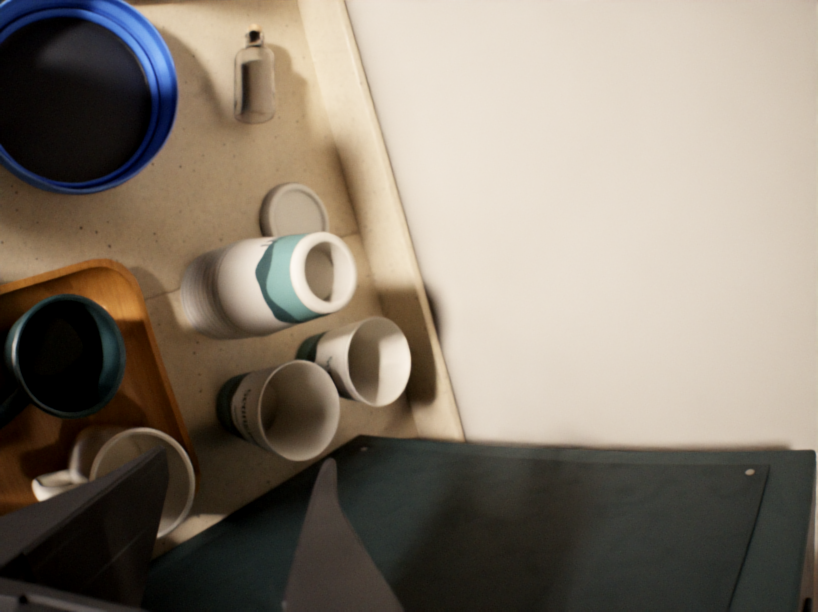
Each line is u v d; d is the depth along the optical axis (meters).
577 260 0.493
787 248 0.372
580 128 0.455
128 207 0.436
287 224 0.550
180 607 0.323
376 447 0.530
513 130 0.495
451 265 0.584
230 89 0.519
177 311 0.463
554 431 0.561
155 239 0.453
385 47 0.553
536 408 0.567
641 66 0.404
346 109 0.590
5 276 0.353
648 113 0.414
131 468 0.143
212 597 0.331
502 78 0.485
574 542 0.302
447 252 0.582
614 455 0.390
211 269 0.430
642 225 0.445
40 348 0.362
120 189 0.431
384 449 0.520
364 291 0.627
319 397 0.477
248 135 0.532
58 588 0.102
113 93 0.423
